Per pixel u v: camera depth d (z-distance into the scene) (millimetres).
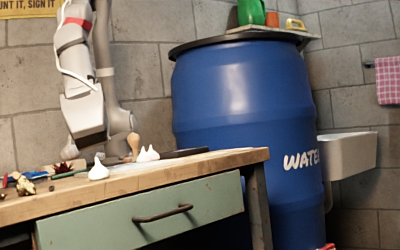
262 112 1376
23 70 1250
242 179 1415
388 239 2354
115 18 1499
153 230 871
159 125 1678
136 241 841
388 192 2301
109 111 1186
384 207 2332
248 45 1376
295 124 1436
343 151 1865
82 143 852
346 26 2230
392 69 2054
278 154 1416
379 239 2387
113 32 1498
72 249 738
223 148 1409
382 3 2072
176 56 1517
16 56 1226
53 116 1346
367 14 2140
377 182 2329
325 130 2452
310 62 2412
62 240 723
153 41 1637
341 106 2361
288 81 1413
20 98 1252
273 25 2034
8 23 1187
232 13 1966
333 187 2497
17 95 1243
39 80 1297
